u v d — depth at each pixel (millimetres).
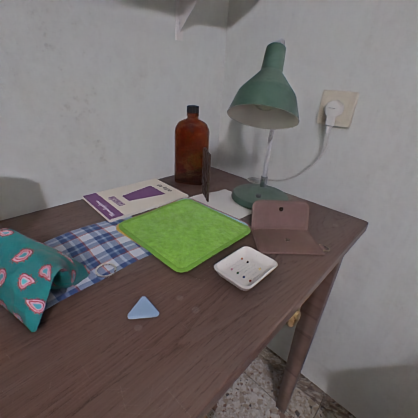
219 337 313
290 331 947
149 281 392
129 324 322
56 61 515
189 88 771
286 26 673
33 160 545
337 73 621
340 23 590
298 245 486
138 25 605
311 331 717
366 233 673
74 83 551
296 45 668
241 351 298
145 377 266
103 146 644
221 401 930
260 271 419
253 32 739
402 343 685
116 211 569
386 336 709
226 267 420
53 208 579
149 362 280
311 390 941
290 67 694
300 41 659
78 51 536
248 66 779
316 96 668
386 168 604
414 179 573
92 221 539
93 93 585
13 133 505
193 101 799
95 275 395
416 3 499
